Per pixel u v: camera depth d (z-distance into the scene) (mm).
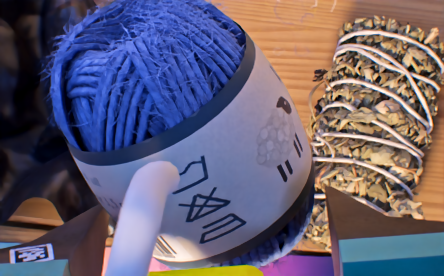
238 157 271
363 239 252
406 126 408
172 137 262
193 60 263
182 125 261
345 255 245
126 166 269
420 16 473
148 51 261
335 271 281
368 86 412
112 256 116
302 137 295
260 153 275
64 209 422
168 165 138
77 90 273
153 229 117
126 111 262
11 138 466
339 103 417
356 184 398
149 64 259
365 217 273
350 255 245
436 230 256
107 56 268
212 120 264
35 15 475
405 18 473
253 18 478
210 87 264
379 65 417
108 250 451
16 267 257
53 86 279
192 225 279
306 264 443
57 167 425
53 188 415
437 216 446
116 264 116
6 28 452
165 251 292
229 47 273
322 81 467
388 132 412
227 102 266
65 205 422
